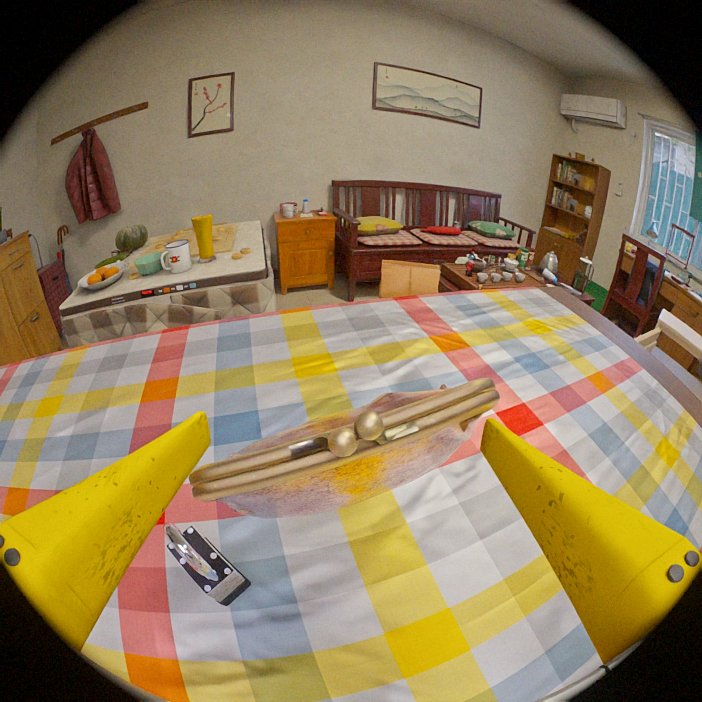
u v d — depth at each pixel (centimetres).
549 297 59.4
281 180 220.9
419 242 222.0
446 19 153.2
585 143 226.8
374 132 215.9
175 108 157.4
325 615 15.5
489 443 9.5
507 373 37.3
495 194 267.6
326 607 16.0
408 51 173.6
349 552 19.6
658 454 24.1
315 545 20.0
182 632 12.5
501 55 181.4
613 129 181.9
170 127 165.5
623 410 31.0
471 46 174.2
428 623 14.9
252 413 30.7
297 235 214.4
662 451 24.3
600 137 203.5
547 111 226.2
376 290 253.2
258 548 19.3
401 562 19.0
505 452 8.3
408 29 158.8
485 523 21.2
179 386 33.1
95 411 28.2
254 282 94.6
